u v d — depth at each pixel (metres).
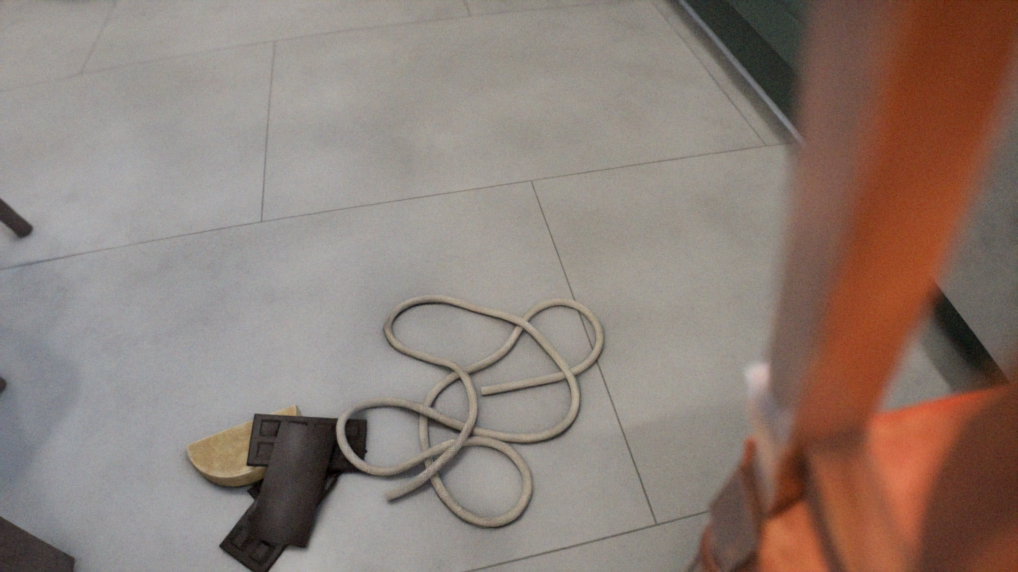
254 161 1.067
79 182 1.034
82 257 0.920
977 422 0.096
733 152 1.101
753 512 0.294
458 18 1.400
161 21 1.409
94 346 0.815
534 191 1.026
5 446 0.714
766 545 0.281
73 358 0.801
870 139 0.108
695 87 1.232
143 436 0.733
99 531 0.655
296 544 0.649
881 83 0.099
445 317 0.857
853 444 0.213
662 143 1.113
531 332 0.823
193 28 1.381
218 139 1.108
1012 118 0.613
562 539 0.668
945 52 0.094
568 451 0.734
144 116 1.157
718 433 0.751
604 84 1.233
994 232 0.665
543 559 0.654
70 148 1.096
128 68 1.274
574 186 1.036
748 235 0.968
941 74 0.097
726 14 1.287
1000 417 0.089
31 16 1.465
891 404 0.778
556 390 0.786
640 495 0.701
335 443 0.716
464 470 0.717
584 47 1.324
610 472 0.718
